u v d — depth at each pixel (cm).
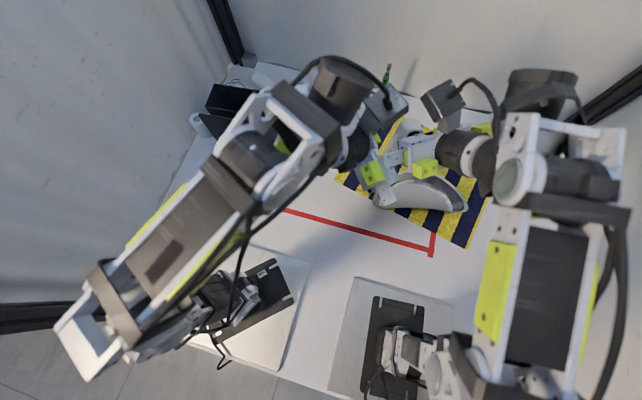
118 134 62.2
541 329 23.1
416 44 75.6
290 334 68.5
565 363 22.8
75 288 61.6
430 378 32.2
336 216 78.6
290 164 24.4
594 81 69.9
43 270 53.4
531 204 22.7
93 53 51.7
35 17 42.5
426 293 71.5
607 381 20.9
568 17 59.4
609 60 64.3
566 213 21.8
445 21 67.2
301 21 78.5
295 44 86.7
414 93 91.3
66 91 49.7
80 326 26.5
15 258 48.5
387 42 77.1
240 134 26.3
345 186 81.6
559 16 59.5
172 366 129.9
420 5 65.7
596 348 59.5
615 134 23.7
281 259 73.2
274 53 93.7
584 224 23.7
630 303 56.4
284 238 76.6
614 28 58.4
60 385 127.7
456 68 79.1
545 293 23.2
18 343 133.7
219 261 25.7
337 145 28.1
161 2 63.4
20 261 49.4
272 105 27.0
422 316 67.4
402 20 70.2
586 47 63.4
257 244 76.1
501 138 28.4
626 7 54.7
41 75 45.4
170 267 25.7
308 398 125.3
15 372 129.6
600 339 59.2
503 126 28.6
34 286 52.8
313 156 28.3
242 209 24.2
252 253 73.8
